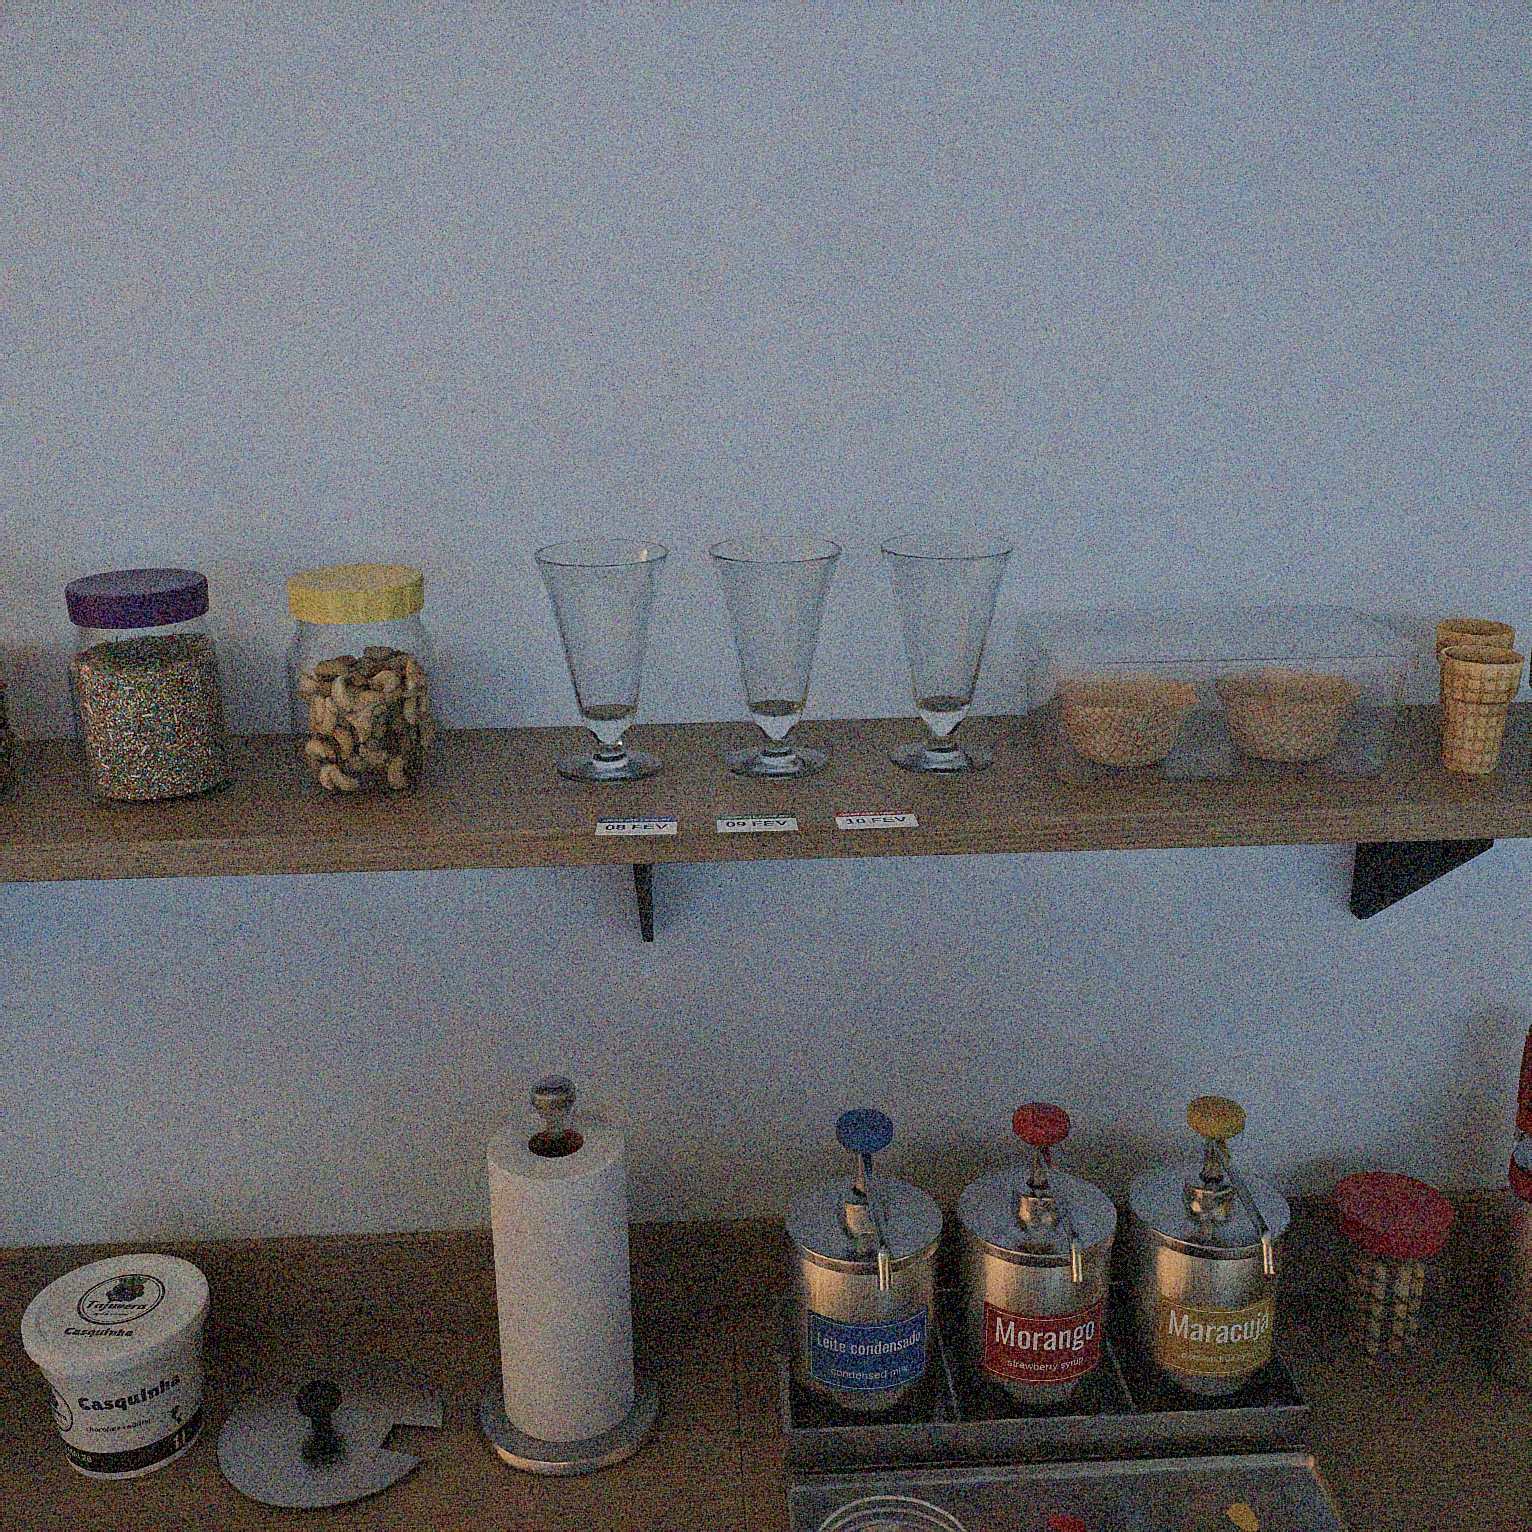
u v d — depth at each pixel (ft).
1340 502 4.131
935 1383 4.415
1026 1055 4.556
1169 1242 4.081
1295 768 3.828
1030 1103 4.157
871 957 4.440
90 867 3.468
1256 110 3.838
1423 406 4.069
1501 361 4.046
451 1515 4.020
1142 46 3.782
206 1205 4.559
